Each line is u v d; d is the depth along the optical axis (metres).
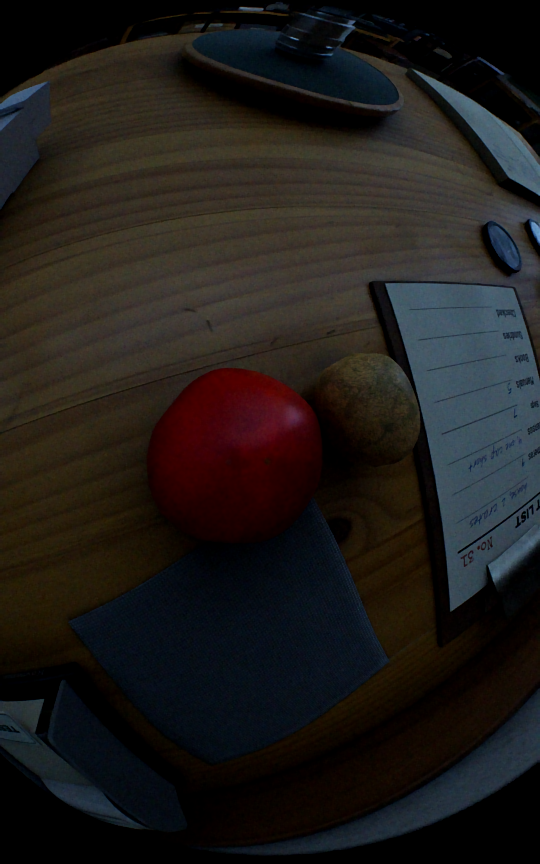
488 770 0.085
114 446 0.140
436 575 0.183
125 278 0.145
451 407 0.192
